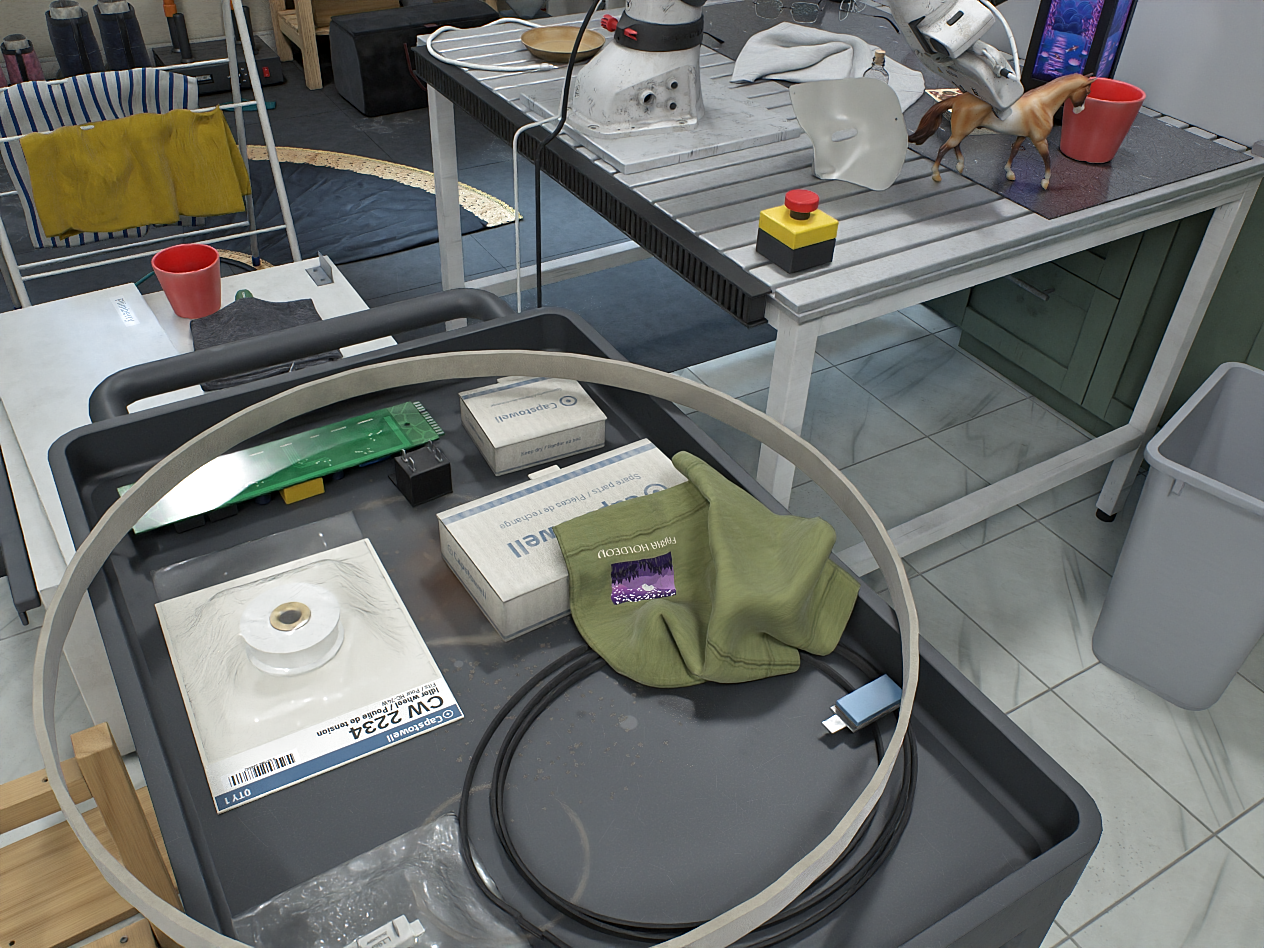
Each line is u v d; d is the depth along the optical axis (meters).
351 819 0.610
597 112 1.560
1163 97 1.771
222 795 0.617
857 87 1.484
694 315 2.633
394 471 0.853
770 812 0.625
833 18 2.115
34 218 2.235
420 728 0.659
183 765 0.633
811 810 0.627
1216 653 1.634
